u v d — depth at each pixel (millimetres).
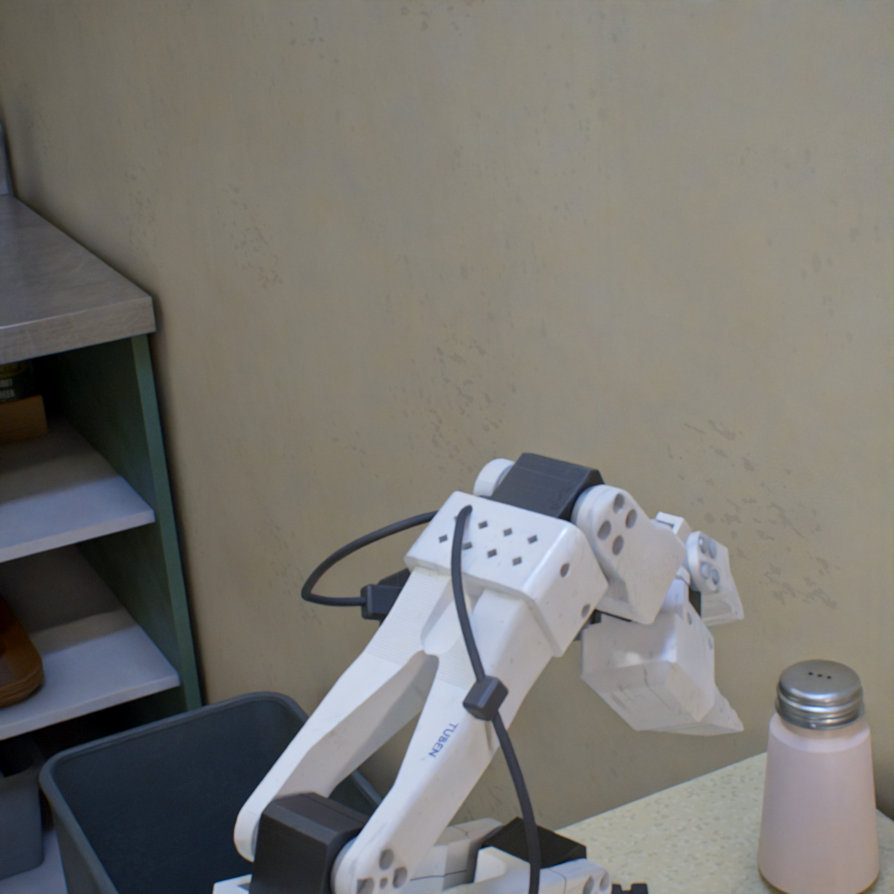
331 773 528
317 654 1672
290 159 1420
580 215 1020
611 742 1149
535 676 531
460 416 1241
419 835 496
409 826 492
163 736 1632
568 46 986
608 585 562
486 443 1212
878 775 885
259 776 1697
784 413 883
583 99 985
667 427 989
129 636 2183
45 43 2044
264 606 1792
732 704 998
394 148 1232
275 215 1484
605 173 983
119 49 1780
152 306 1861
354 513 1485
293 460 1597
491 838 594
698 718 605
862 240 795
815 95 801
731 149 870
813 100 803
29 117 2207
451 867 580
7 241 2126
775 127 833
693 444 968
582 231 1022
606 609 579
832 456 855
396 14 1177
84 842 1454
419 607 537
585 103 985
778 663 944
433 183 1188
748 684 977
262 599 1793
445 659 521
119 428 2055
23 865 2183
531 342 1115
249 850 508
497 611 521
